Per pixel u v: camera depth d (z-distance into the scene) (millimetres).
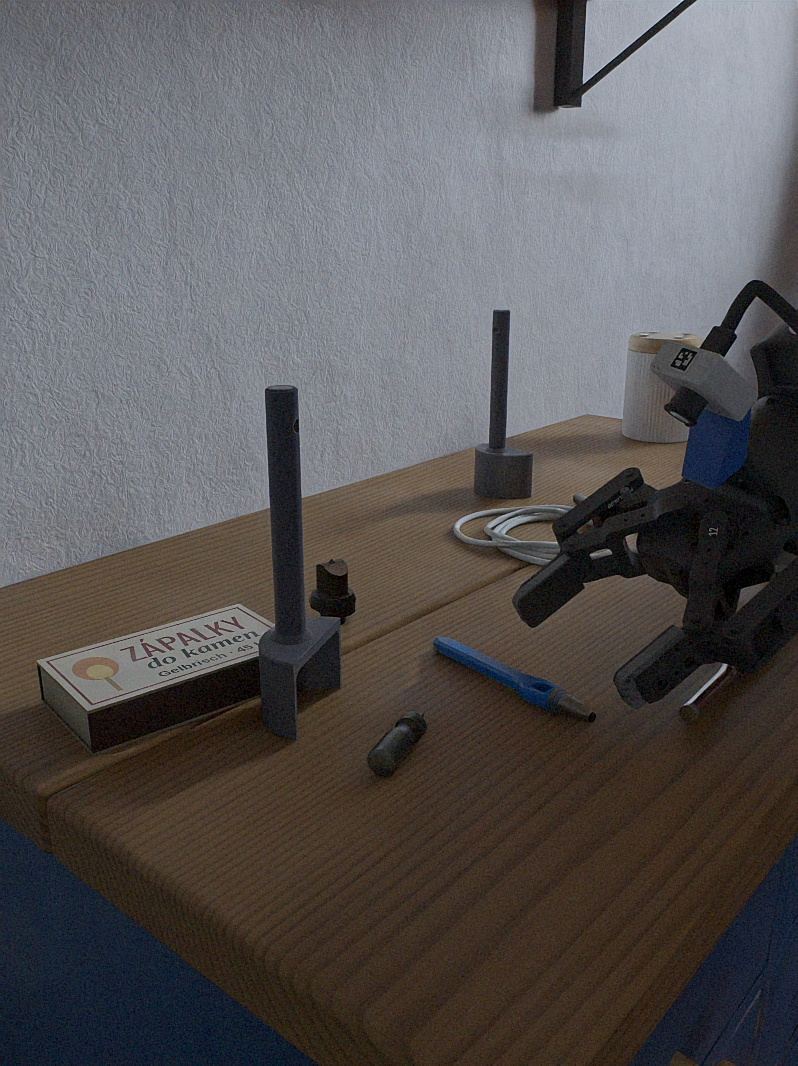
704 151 1232
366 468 844
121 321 623
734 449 439
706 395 419
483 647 506
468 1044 260
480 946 296
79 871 368
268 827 355
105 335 617
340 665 458
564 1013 271
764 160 1391
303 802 371
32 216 562
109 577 605
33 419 590
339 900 317
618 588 587
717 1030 446
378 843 346
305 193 723
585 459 904
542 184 963
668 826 355
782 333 455
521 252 959
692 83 1168
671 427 965
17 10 529
